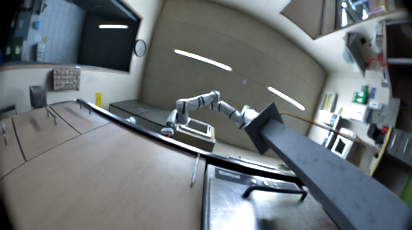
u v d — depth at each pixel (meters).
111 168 0.249
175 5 1.525
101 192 0.174
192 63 1.869
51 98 0.381
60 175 0.121
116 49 2.252
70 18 1.209
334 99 1.496
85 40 2.020
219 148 1.951
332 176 0.146
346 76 1.231
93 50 2.174
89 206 0.129
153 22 1.507
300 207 0.274
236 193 0.291
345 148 0.989
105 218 0.134
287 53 1.753
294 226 0.201
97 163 0.231
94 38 2.056
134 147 0.384
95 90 0.913
